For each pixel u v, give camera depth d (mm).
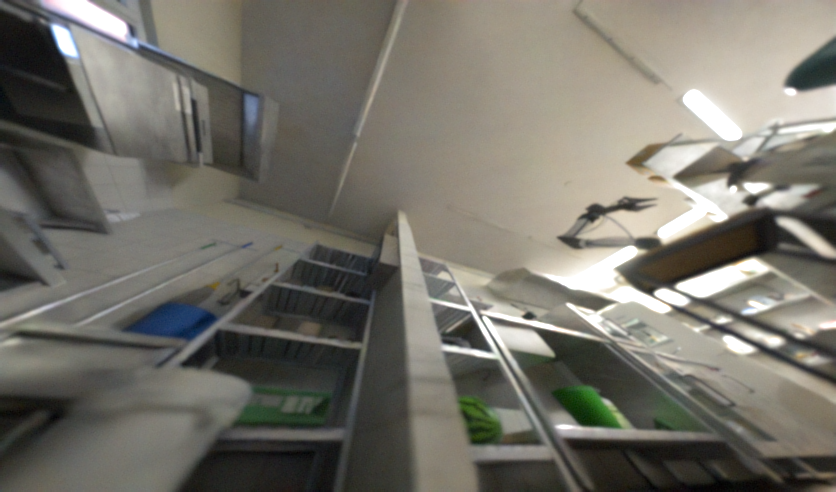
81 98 1147
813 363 2102
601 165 2646
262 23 1750
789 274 1062
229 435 521
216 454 687
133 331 698
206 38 1566
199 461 661
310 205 2935
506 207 3035
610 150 2523
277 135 2325
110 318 936
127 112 887
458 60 1938
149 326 725
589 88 2105
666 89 2126
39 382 489
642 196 2966
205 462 663
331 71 1969
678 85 2106
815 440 1359
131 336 626
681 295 531
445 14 1741
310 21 1749
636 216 3202
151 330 717
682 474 1312
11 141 990
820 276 1080
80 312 914
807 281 1108
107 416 310
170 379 364
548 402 1456
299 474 714
